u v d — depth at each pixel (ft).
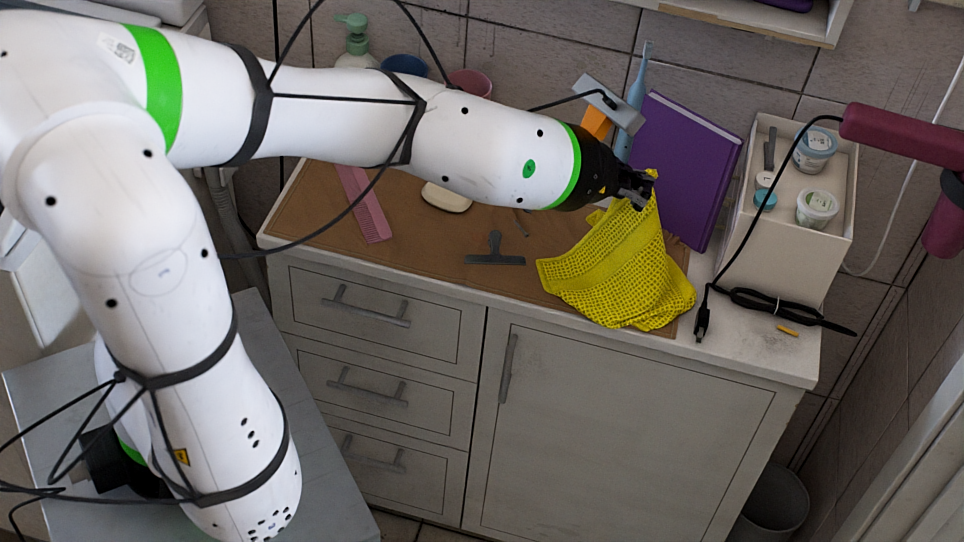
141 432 3.492
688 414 5.080
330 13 5.322
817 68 4.832
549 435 5.523
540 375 5.158
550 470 5.773
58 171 2.351
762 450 5.138
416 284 4.825
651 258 4.551
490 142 3.374
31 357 4.603
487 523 6.400
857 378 6.228
